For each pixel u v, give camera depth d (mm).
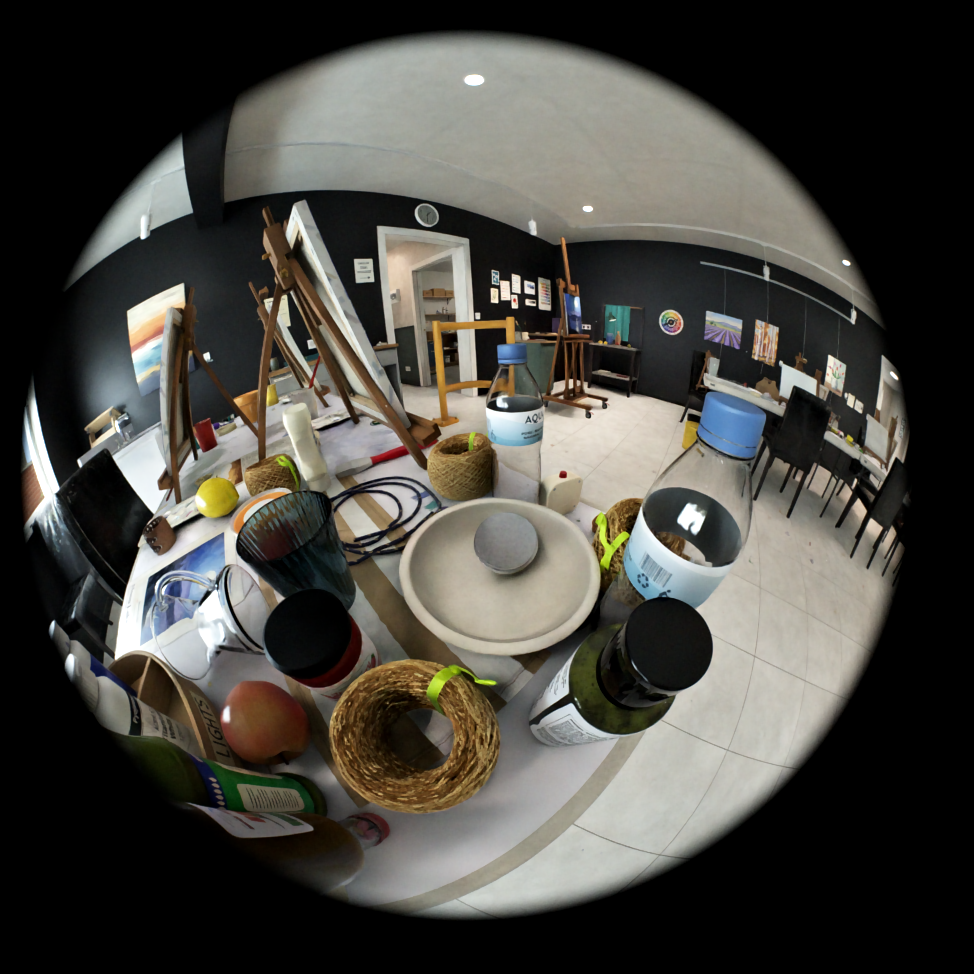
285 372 1608
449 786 59
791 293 1000
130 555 316
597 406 3122
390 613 218
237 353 1533
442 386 2545
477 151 1052
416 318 3857
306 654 110
